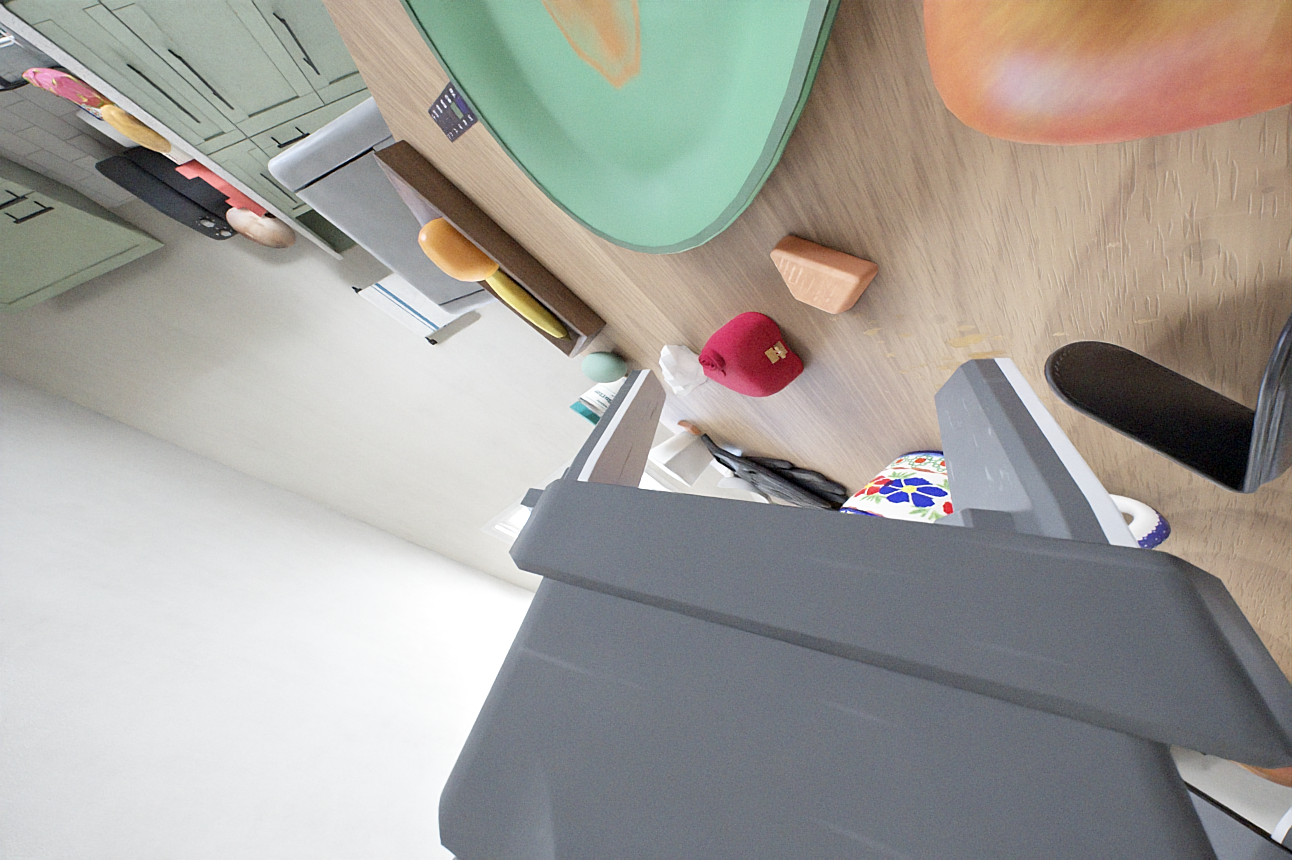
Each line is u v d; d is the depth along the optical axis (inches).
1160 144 2.62
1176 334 3.52
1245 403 3.65
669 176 5.51
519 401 90.74
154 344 63.01
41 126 45.27
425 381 81.28
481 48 5.39
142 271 60.69
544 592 2.25
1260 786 52.01
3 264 46.82
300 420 73.55
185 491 58.96
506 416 90.20
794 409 10.52
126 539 46.67
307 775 37.45
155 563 46.32
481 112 6.30
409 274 25.59
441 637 66.13
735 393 12.37
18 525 40.72
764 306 7.18
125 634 38.22
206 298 64.44
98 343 60.36
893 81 3.21
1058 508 2.02
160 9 29.85
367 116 17.24
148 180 50.01
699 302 8.60
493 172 9.36
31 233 45.74
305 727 40.99
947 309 4.79
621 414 3.81
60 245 48.86
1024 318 4.28
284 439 73.13
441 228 12.45
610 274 10.32
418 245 23.53
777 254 5.30
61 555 40.78
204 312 64.70
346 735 42.85
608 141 5.73
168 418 65.64
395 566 75.55
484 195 11.01
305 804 35.45
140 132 36.71
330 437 76.21
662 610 1.97
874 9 2.91
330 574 62.76
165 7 29.92
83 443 54.95
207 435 68.27
